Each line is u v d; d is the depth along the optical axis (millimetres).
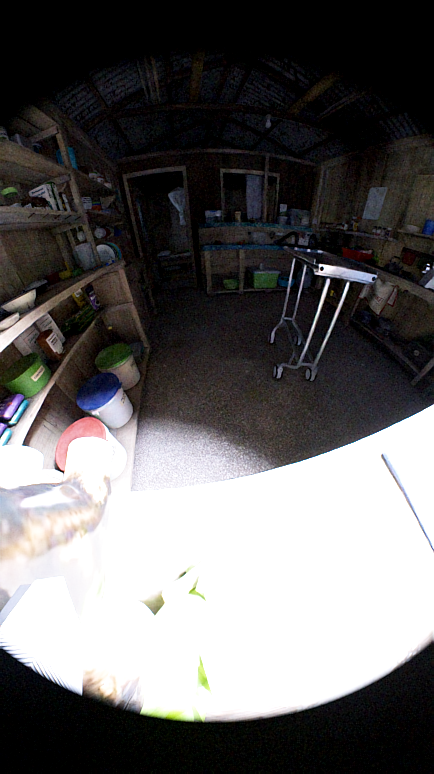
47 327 715
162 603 75
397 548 79
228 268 2850
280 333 1850
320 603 67
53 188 503
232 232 2386
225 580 59
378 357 1504
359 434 952
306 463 147
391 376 1296
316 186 1870
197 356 1615
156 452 981
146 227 3535
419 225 907
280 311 2277
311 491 128
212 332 1914
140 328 1484
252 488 137
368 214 1382
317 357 1012
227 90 820
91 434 688
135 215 2190
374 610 53
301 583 80
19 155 251
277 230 2405
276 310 2302
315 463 146
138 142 1350
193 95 644
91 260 1079
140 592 80
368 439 154
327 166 1528
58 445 639
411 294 1266
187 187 1948
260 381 1349
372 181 1122
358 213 1519
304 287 2889
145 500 132
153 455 967
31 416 484
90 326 970
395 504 103
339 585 73
